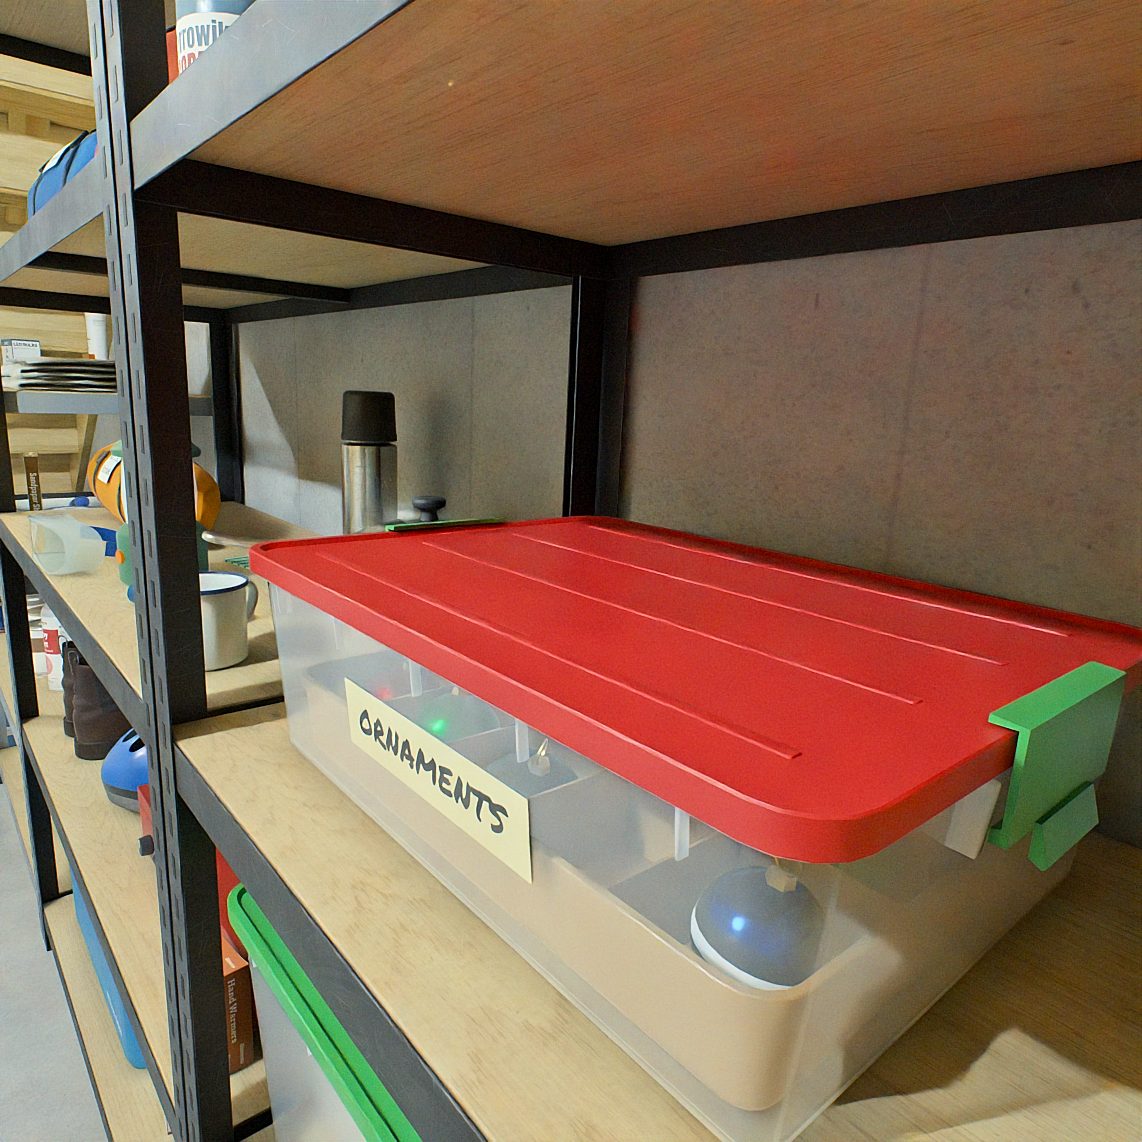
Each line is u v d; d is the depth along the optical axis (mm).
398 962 383
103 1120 1265
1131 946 418
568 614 443
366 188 623
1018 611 495
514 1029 346
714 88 394
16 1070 1433
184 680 635
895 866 280
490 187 603
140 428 565
